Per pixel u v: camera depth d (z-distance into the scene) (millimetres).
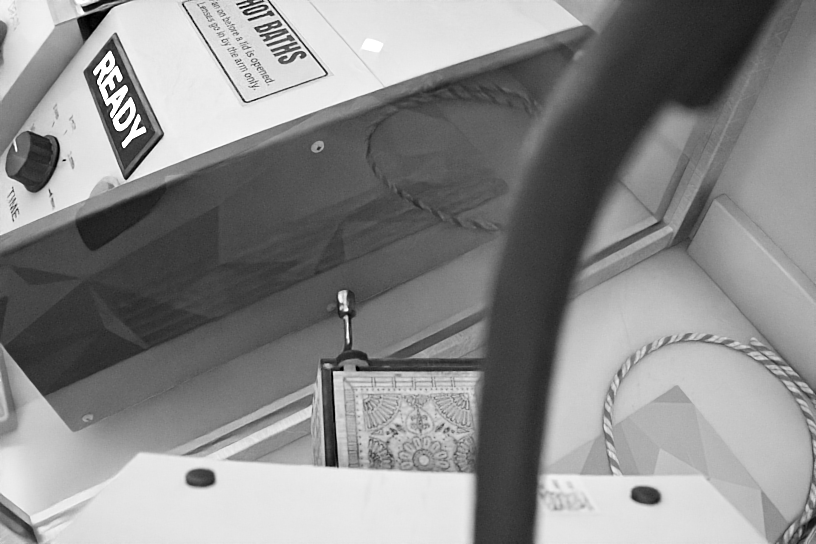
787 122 403
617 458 415
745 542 111
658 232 500
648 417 432
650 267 506
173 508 117
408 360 211
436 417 204
